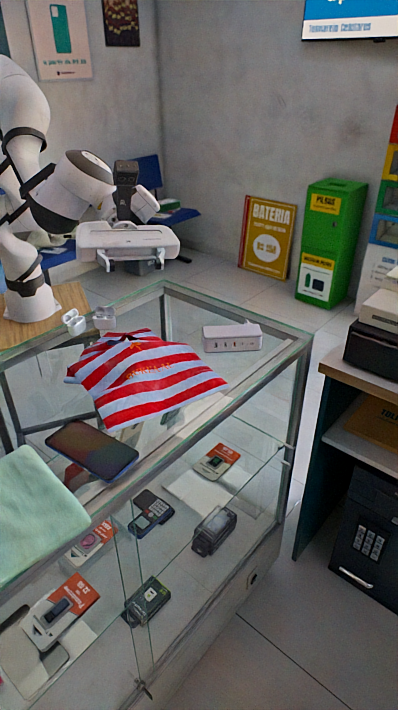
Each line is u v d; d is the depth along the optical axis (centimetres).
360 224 302.6
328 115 289.0
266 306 322.6
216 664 132.6
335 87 279.2
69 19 292.0
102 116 336.2
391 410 133.7
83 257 84.0
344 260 303.8
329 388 116.5
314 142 302.2
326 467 144.3
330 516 175.0
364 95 270.5
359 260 316.7
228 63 318.3
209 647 136.4
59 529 61.1
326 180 295.8
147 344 92.6
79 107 319.8
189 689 127.4
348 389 130.9
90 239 84.4
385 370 100.4
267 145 325.4
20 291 141.4
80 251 83.0
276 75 299.8
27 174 96.0
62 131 316.5
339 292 318.1
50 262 285.9
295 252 347.9
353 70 268.7
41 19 279.1
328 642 137.4
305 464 197.4
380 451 121.9
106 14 309.6
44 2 277.0
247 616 144.0
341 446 124.0
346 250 300.1
